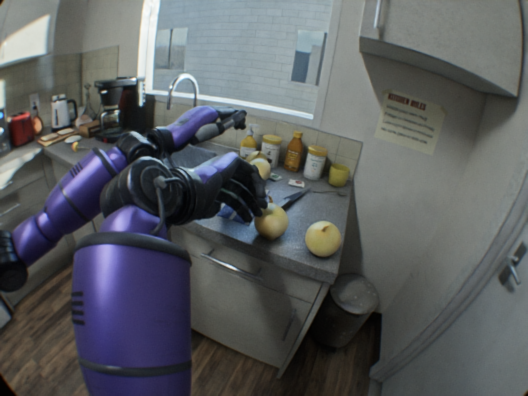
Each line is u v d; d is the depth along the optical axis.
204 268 0.764
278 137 1.031
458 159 0.827
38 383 0.481
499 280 0.486
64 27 1.074
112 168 0.454
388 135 0.915
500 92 0.494
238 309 0.799
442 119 0.797
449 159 0.845
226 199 0.576
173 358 0.170
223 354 1.068
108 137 1.036
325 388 0.939
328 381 0.977
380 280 1.210
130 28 1.126
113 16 1.127
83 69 1.405
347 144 0.991
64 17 1.022
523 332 0.274
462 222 0.753
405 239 1.064
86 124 1.157
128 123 1.201
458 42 0.454
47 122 1.281
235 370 0.995
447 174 0.872
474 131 0.753
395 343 0.931
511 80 0.413
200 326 0.988
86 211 0.430
